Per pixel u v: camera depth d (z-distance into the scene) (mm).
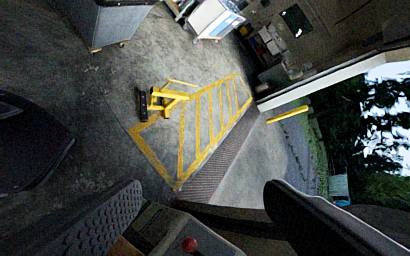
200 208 1033
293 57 4241
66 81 850
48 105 724
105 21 742
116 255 213
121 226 58
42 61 737
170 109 1545
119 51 1276
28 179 467
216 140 1919
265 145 2976
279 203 70
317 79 2300
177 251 285
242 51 3885
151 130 1318
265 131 3195
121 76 1238
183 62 1927
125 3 698
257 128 2933
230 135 2176
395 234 300
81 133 884
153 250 281
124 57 1305
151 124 1336
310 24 3392
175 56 1849
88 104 969
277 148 3450
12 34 694
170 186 1280
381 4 1883
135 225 435
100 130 997
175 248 288
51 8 857
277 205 72
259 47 4673
